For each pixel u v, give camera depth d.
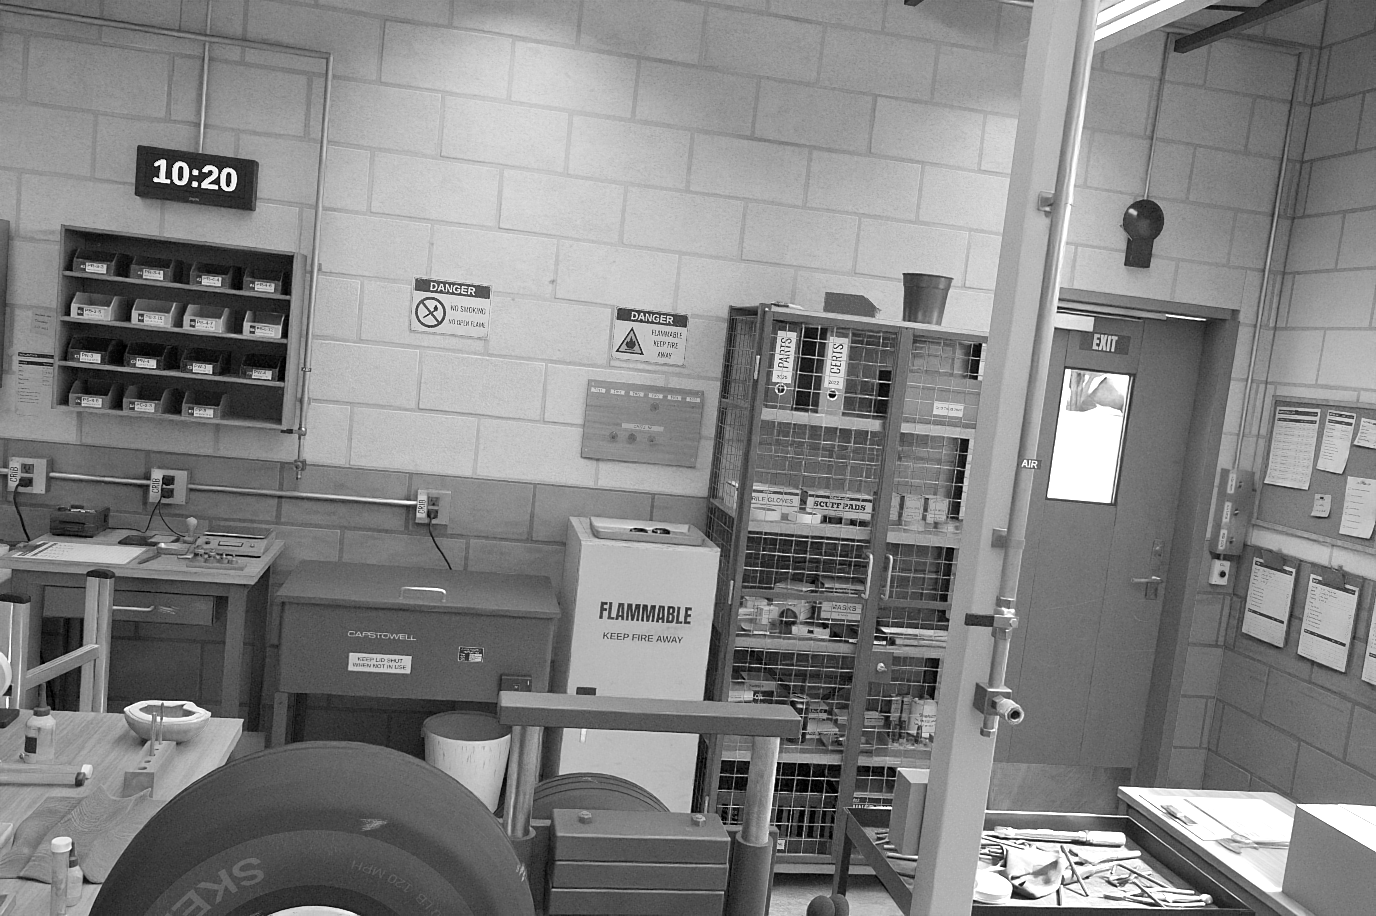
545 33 3.615
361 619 3.212
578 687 3.417
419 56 3.555
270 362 3.561
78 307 3.298
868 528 3.512
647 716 1.560
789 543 3.963
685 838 1.554
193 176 3.436
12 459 3.434
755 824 1.620
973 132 3.905
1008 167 3.941
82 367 3.484
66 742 2.039
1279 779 3.979
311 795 1.058
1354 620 3.693
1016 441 1.435
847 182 3.846
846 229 3.865
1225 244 4.123
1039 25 1.409
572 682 3.414
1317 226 4.033
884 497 3.496
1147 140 4.020
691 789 3.523
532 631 3.304
